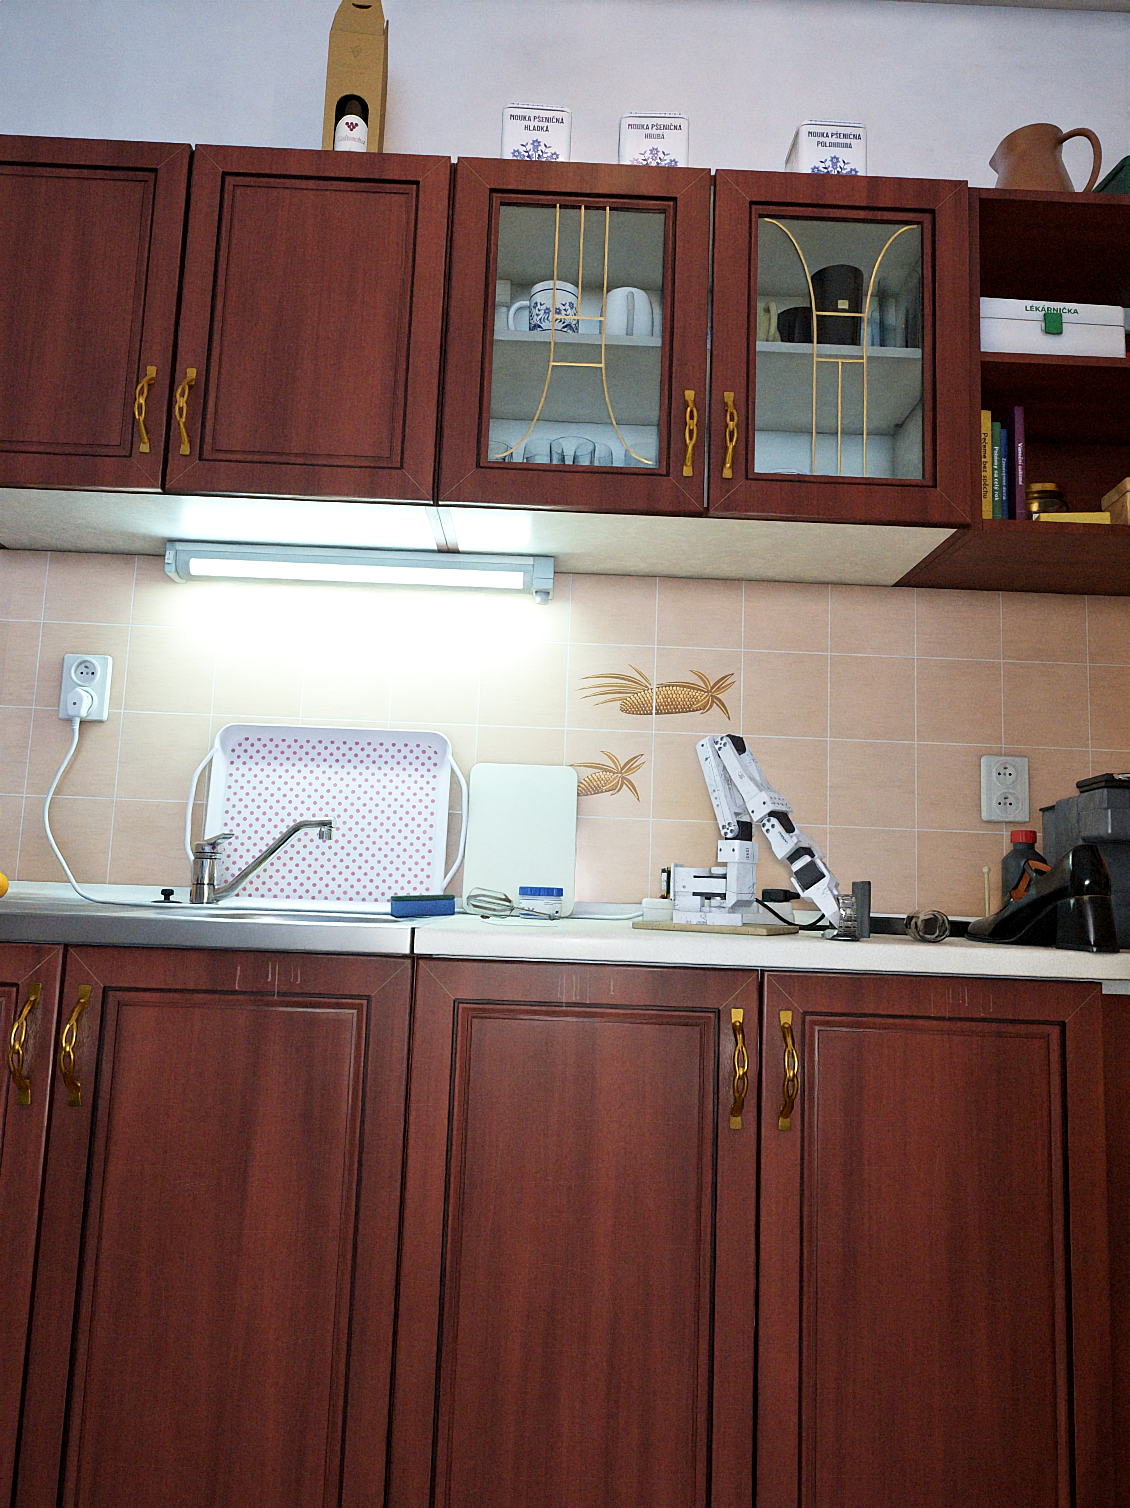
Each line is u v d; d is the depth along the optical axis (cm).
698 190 157.4
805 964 115.9
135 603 179.9
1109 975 116.3
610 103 193.7
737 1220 115.1
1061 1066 118.4
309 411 152.7
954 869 177.0
